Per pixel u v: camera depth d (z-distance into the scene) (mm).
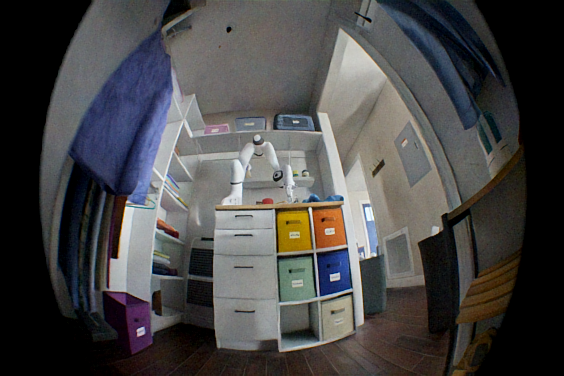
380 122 2002
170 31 937
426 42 232
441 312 328
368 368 402
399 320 706
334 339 801
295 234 1098
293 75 1766
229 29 1092
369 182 2434
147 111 417
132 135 335
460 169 250
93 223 243
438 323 319
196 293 1079
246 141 1698
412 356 299
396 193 1752
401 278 1497
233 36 1256
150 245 808
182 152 1678
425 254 523
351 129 2600
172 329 787
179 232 1371
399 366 298
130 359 198
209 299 1074
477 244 154
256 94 1963
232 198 1196
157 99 464
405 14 240
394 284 1609
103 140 192
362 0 540
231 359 631
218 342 744
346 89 1921
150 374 215
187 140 1532
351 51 1436
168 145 1158
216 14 994
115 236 409
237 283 919
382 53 572
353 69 1644
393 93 1593
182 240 1344
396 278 1602
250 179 1559
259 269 972
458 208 145
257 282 937
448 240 164
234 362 604
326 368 519
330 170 1497
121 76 207
